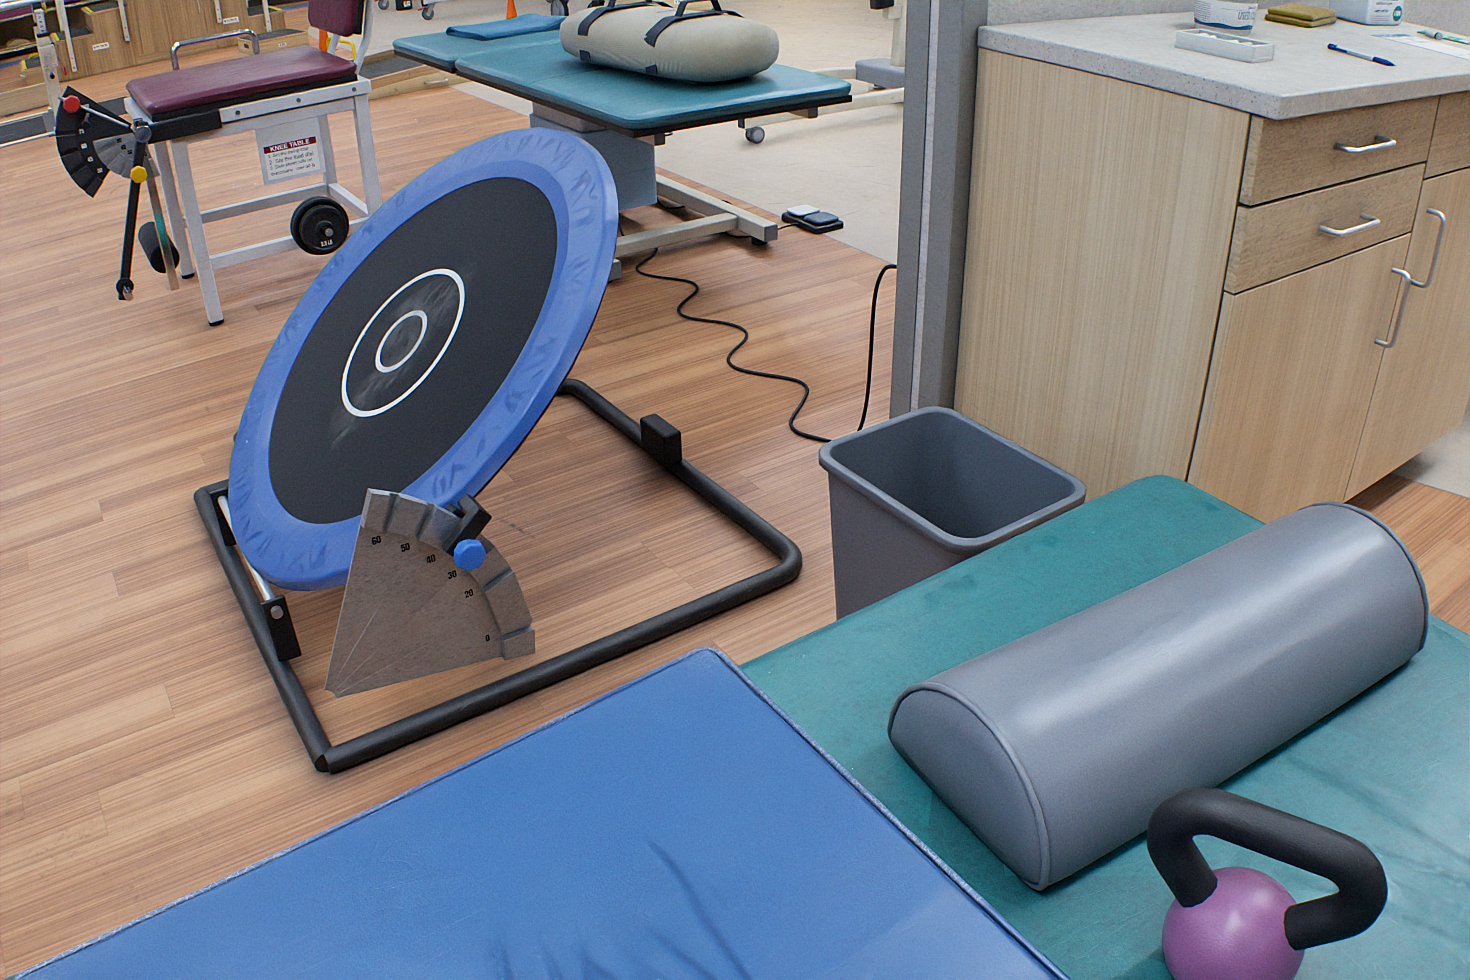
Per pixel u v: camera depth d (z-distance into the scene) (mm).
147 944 559
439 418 1650
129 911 1330
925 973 592
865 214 3684
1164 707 737
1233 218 1364
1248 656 777
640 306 3024
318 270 3365
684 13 2959
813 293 3084
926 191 1790
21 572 1992
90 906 1332
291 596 1928
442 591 1542
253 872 605
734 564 1998
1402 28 1916
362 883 609
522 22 3943
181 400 2614
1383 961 638
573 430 2432
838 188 3945
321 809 1501
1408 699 846
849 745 835
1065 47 1489
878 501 1393
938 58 1662
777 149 4423
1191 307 1465
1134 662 753
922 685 765
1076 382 1690
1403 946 646
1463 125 1635
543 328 1588
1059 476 1431
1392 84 1389
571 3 8639
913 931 613
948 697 740
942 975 591
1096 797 701
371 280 2009
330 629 1848
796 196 3865
